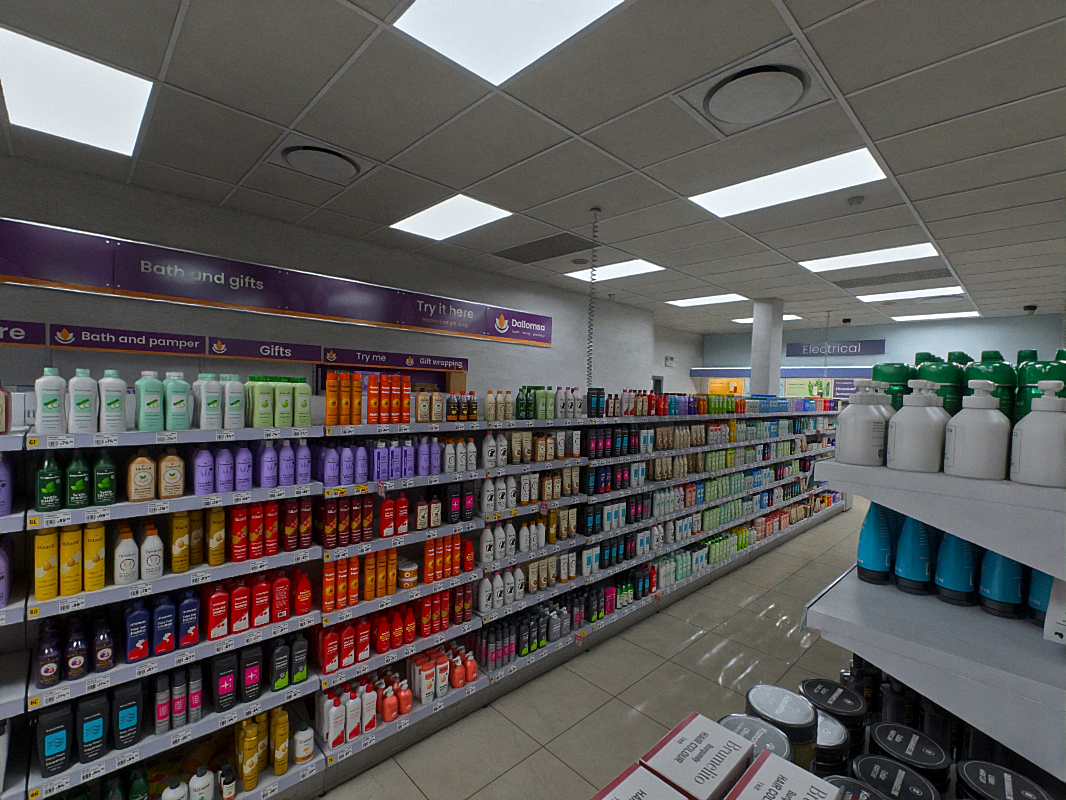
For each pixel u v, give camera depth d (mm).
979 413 627
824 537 6343
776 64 2161
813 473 745
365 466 2287
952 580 769
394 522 2433
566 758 2404
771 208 3848
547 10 1897
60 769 1605
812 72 2214
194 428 1869
